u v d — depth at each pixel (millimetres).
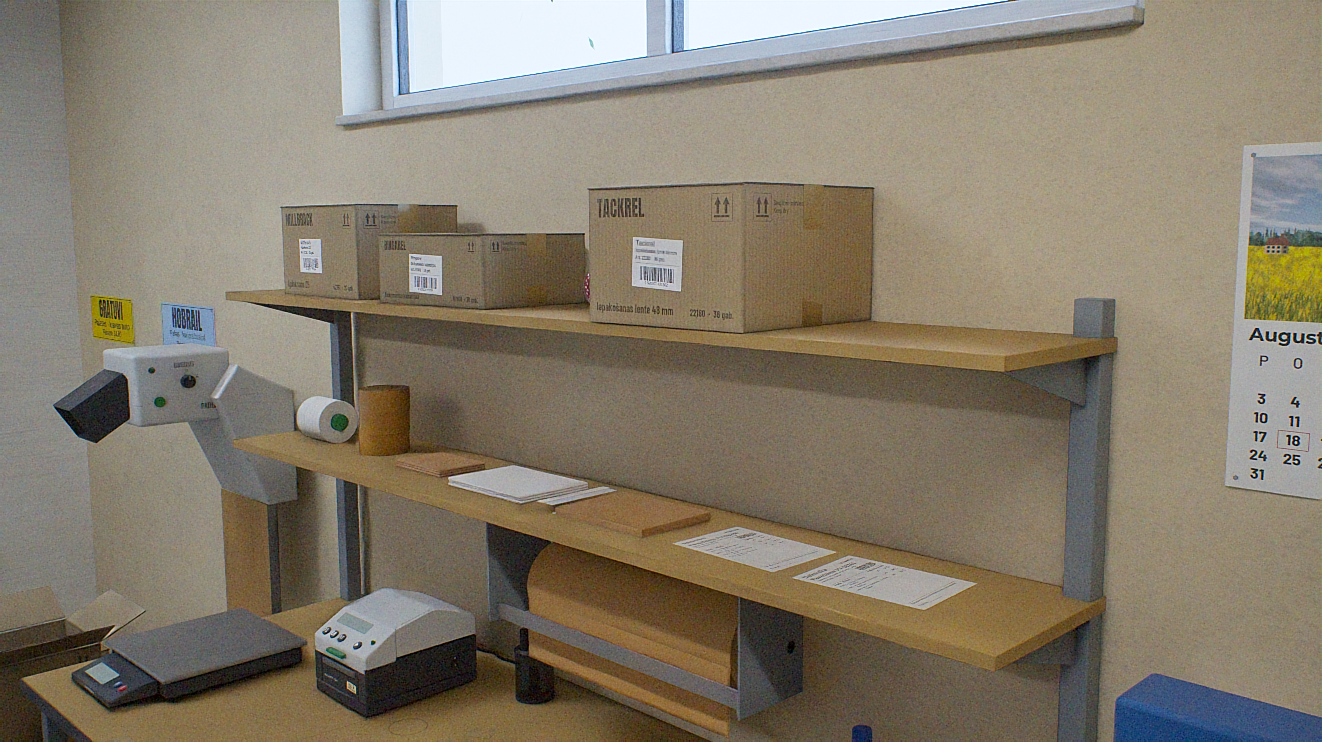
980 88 1622
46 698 2311
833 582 1593
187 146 3497
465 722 2192
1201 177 1421
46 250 4208
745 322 1546
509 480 2180
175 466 3778
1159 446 1487
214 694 2328
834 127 1804
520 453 2451
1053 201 1560
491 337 2488
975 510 1686
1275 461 1386
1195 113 1420
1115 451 1529
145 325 3854
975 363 1302
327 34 2861
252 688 2358
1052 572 1608
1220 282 1416
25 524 4233
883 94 1735
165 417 2838
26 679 2409
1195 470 1457
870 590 1557
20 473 4207
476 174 2475
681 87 2028
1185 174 1435
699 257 1588
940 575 1623
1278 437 1381
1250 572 1421
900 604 1499
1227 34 1386
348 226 2313
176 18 3473
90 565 4409
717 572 1641
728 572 1641
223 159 3331
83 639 2672
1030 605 1494
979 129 1628
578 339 2284
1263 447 1394
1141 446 1504
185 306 3600
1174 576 1488
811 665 1932
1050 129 1554
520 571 2153
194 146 3462
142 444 3965
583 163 2228
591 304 1750
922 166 1698
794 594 1542
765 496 1972
